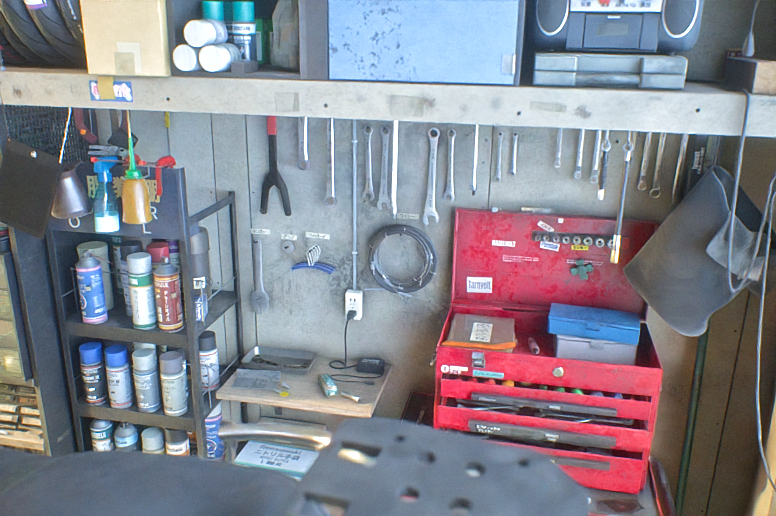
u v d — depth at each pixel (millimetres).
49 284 1942
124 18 1491
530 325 1916
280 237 2085
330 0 1415
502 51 1376
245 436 912
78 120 1775
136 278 1868
